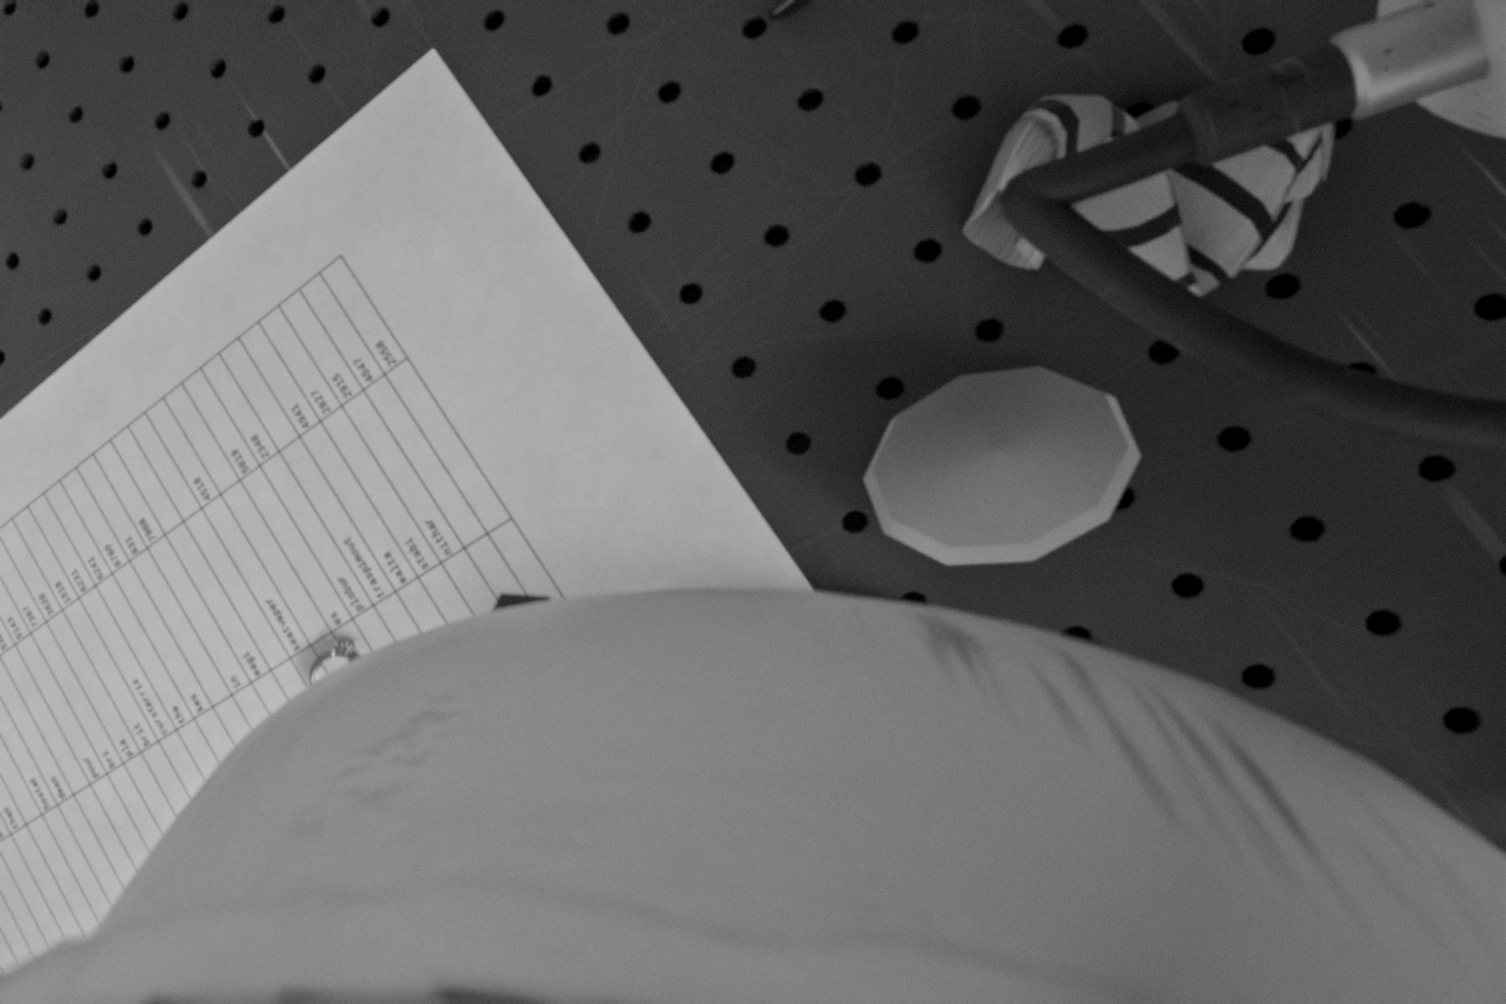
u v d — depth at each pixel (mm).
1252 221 270
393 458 389
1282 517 287
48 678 459
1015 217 167
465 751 57
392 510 391
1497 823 273
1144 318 159
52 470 452
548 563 368
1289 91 150
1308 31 279
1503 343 268
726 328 341
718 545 345
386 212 385
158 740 438
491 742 57
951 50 312
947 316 316
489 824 51
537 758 54
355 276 391
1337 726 285
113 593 443
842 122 325
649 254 349
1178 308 156
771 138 333
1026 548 288
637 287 352
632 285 352
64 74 439
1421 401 143
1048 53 303
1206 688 59
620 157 351
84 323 442
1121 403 300
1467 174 269
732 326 340
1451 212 270
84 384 443
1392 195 275
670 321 348
